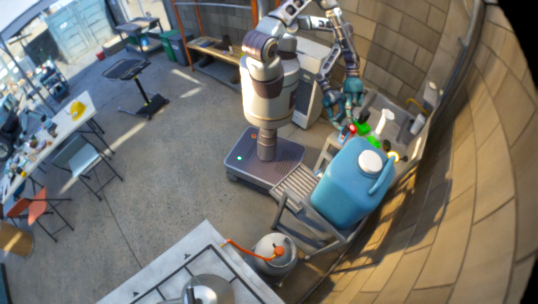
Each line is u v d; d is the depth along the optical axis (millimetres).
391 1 702
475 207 240
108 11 5349
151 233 1856
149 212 1978
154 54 4050
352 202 669
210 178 2076
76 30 5053
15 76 4195
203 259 737
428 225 499
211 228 890
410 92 1108
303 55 1481
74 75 4789
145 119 2755
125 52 4639
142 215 1971
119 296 765
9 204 1816
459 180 397
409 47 860
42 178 2583
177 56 3324
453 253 257
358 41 1238
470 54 368
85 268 1726
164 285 699
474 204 251
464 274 166
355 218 716
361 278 785
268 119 1181
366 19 1014
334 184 710
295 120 2191
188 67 3370
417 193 802
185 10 2762
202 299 498
